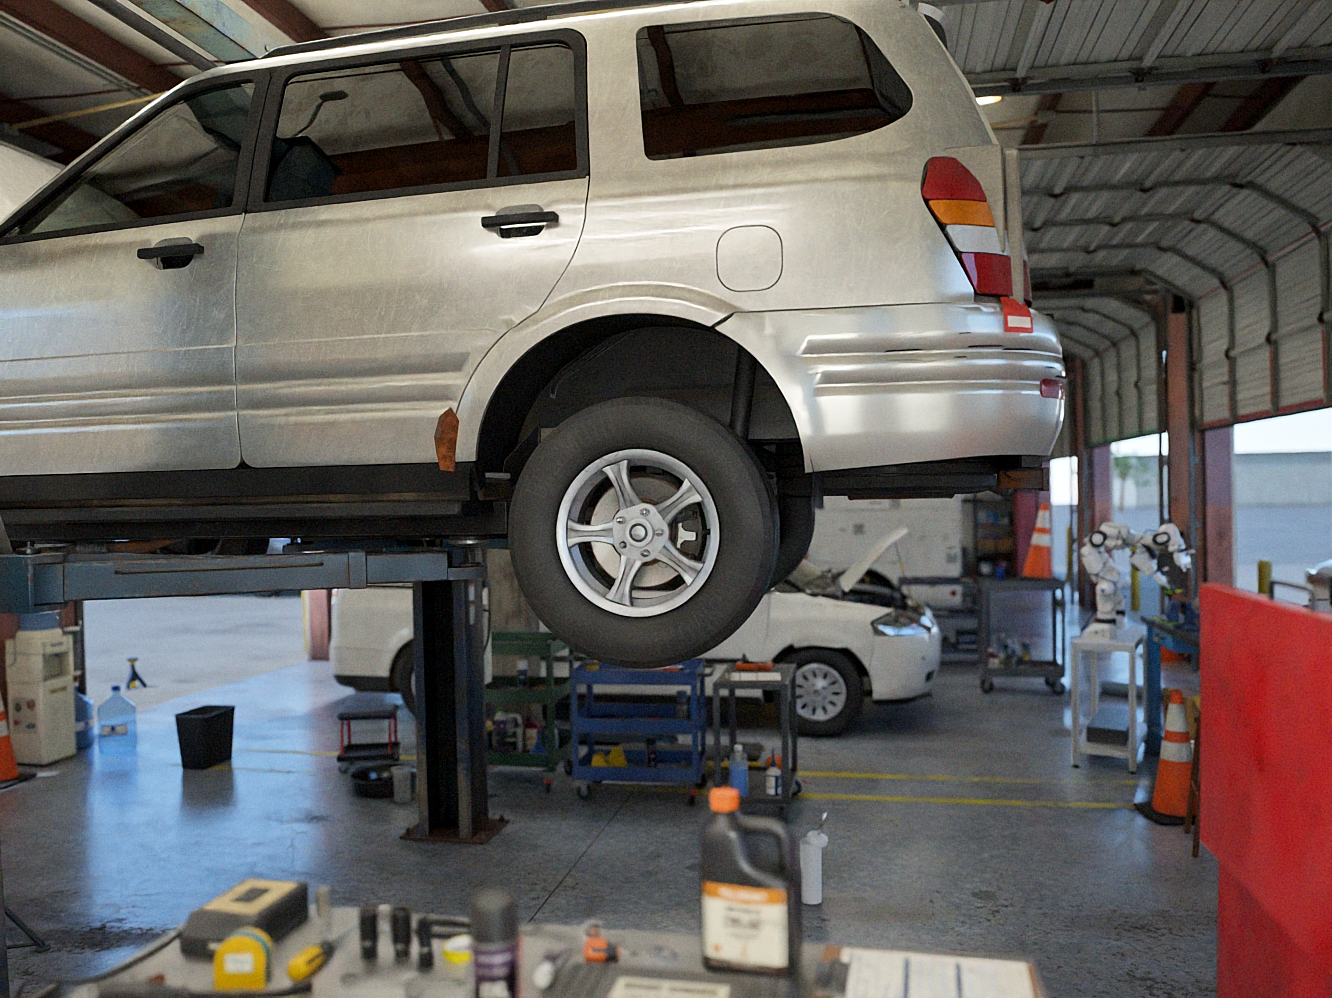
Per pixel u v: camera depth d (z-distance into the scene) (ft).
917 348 7.857
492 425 8.919
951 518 38.231
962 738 23.480
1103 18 14.423
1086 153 19.546
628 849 16.570
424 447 8.695
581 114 8.647
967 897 14.247
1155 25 14.643
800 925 4.846
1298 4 13.922
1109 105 26.150
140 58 19.375
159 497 9.435
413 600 17.226
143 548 13.466
